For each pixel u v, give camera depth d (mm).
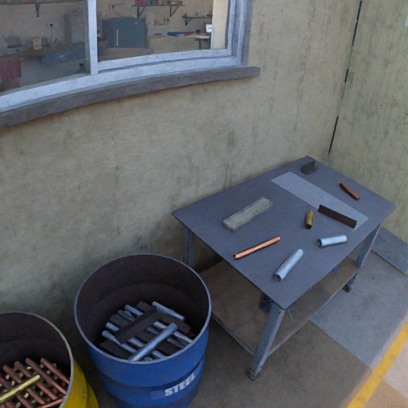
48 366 1001
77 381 838
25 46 3569
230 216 1283
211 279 1595
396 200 1843
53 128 893
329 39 1545
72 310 1311
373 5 1508
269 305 1457
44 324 942
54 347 1037
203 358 1221
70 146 962
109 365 904
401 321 1625
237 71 1212
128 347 1110
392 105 1659
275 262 1122
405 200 1789
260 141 1592
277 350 1495
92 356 986
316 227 1294
